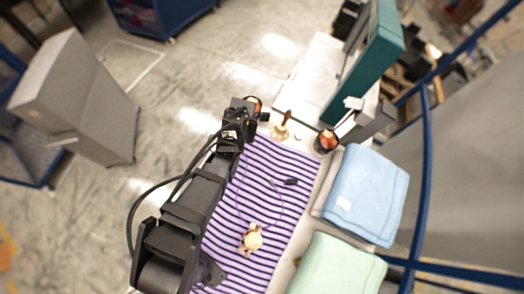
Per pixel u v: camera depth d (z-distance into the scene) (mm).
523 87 317
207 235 565
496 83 438
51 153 1294
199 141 1660
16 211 1183
